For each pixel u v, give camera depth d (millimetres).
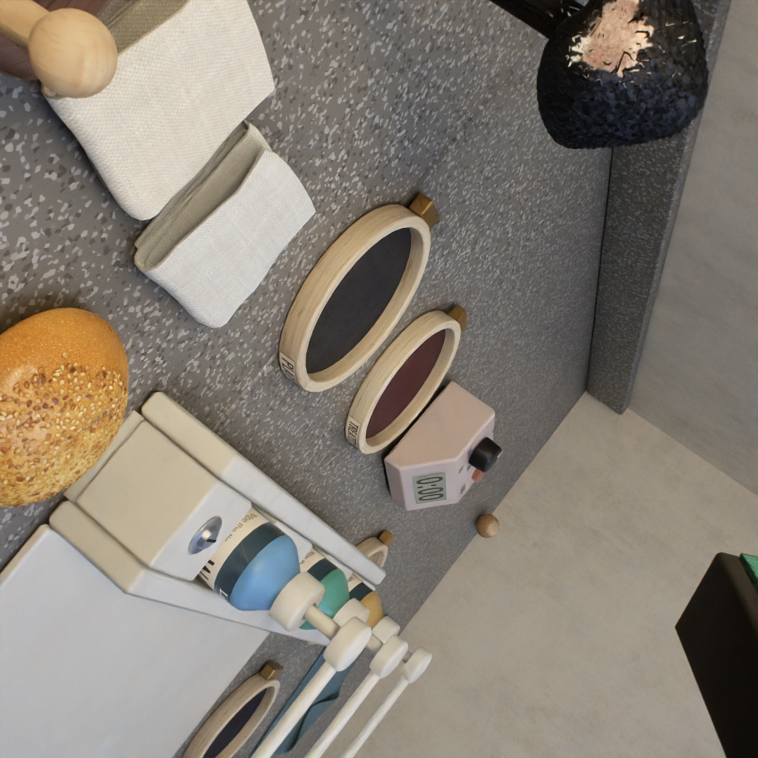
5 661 461
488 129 570
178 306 414
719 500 1362
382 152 481
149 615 571
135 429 433
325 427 641
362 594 706
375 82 437
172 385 449
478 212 637
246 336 479
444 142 532
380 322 590
